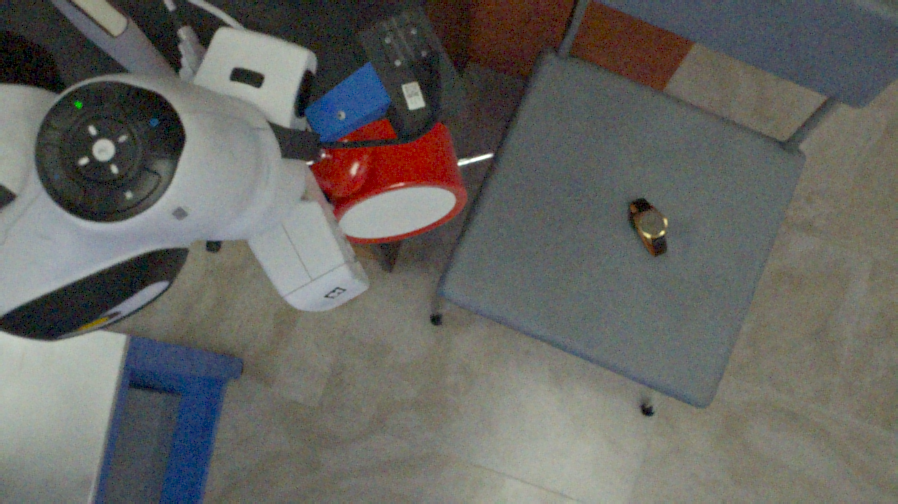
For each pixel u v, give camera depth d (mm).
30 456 1157
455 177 802
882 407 1874
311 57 619
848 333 1892
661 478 1849
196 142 487
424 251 1900
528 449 1853
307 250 669
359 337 1876
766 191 1455
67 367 1172
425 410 1859
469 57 1931
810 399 1874
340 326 1878
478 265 1434
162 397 1608
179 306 1878
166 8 1104
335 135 631
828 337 1890
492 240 1439
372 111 615
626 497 1843
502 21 1701
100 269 518
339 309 1882
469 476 1844
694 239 1444
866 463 1859
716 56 1962
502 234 1440
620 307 1429
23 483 1153
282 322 1877
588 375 1873
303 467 1841
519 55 1829
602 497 1843
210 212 519
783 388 1876
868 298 1902
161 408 1605
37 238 497
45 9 1101
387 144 632
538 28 1678
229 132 520
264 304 1881
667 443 1858
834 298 1900
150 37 1099
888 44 1115
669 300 1431
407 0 1109
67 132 473
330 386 1863
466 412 1860
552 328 1423
